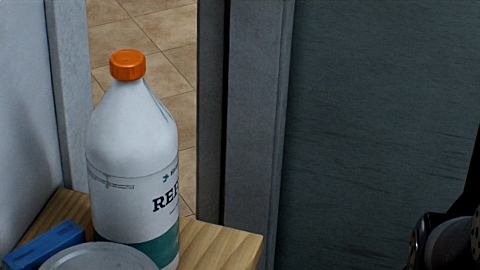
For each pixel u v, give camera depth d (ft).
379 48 6.733
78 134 3.111
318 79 7.065
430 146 7.119
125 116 2.395
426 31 6.526
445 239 3.488
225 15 6.948
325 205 7.818
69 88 2.952
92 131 2.447
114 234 2.596
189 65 11.793
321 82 7.073
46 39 2.803
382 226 7.766
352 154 7.402
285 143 7.544
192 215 9.364
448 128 6.967
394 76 6.838
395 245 7.852
